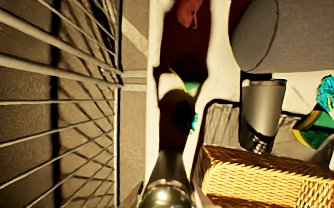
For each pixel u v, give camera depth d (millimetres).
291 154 315
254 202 324
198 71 289
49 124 1148
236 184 322
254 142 256
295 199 314
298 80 302
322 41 161
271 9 163
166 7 310
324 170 241
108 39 1061
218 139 324
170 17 311
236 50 240
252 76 308
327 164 311
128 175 1132
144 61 1055
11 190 1229
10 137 1186
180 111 319
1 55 278
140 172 1123
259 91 239
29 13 1088
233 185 323
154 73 323
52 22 1081
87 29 1066
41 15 1082
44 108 1141
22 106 1154
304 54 175
